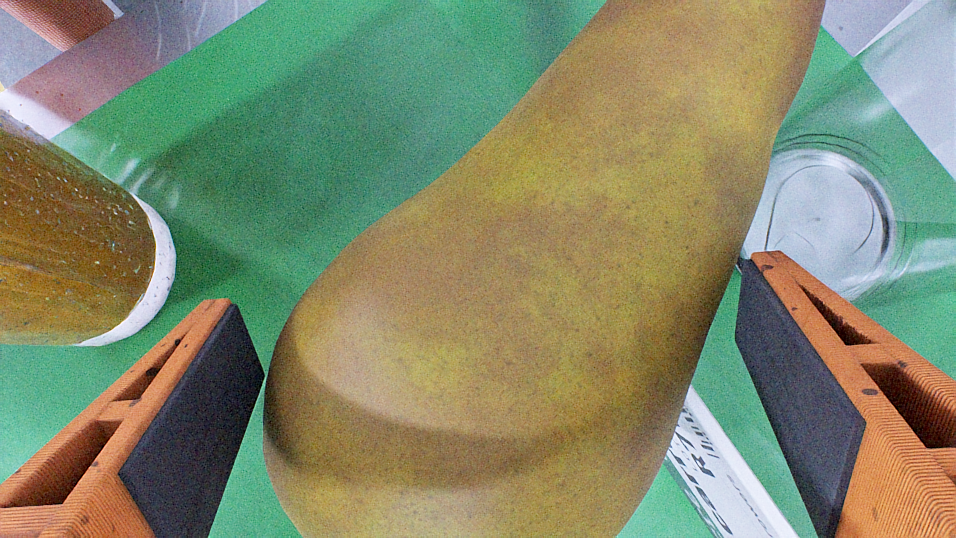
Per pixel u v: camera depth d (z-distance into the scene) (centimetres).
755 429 20.1
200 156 22.1
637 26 8.6
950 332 20.5
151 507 7.2
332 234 21.4
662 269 8.2
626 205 8.1
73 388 20.8
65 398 20.8
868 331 7.3
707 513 18.1
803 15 8.7
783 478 19.9
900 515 5.8
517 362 7.7
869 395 6.4
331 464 8.1
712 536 19.7
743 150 8.5
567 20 22.3
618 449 8.1
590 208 8.1
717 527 18.0
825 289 8.1
